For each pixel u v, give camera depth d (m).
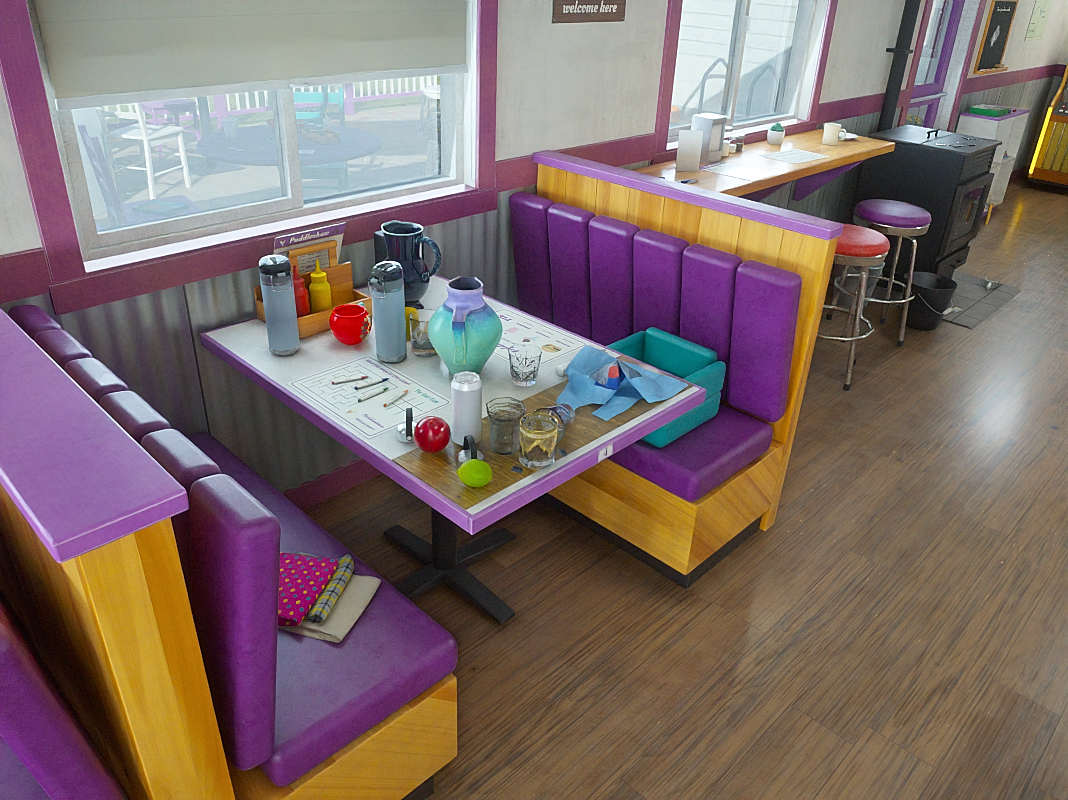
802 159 3.685
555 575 2.526
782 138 3.947
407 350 2.192
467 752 1.951
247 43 2.083
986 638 2.348
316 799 1.512
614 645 2.278
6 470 1.077
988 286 4.899
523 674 2.173
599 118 3.145
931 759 1.976
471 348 1.969
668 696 2.125
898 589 2.525
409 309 2.265
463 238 2.855
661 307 2.603
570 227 2.732
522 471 1.697
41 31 1.746
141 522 1.028
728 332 2.465
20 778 1.341
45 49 1.764
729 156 3.677
